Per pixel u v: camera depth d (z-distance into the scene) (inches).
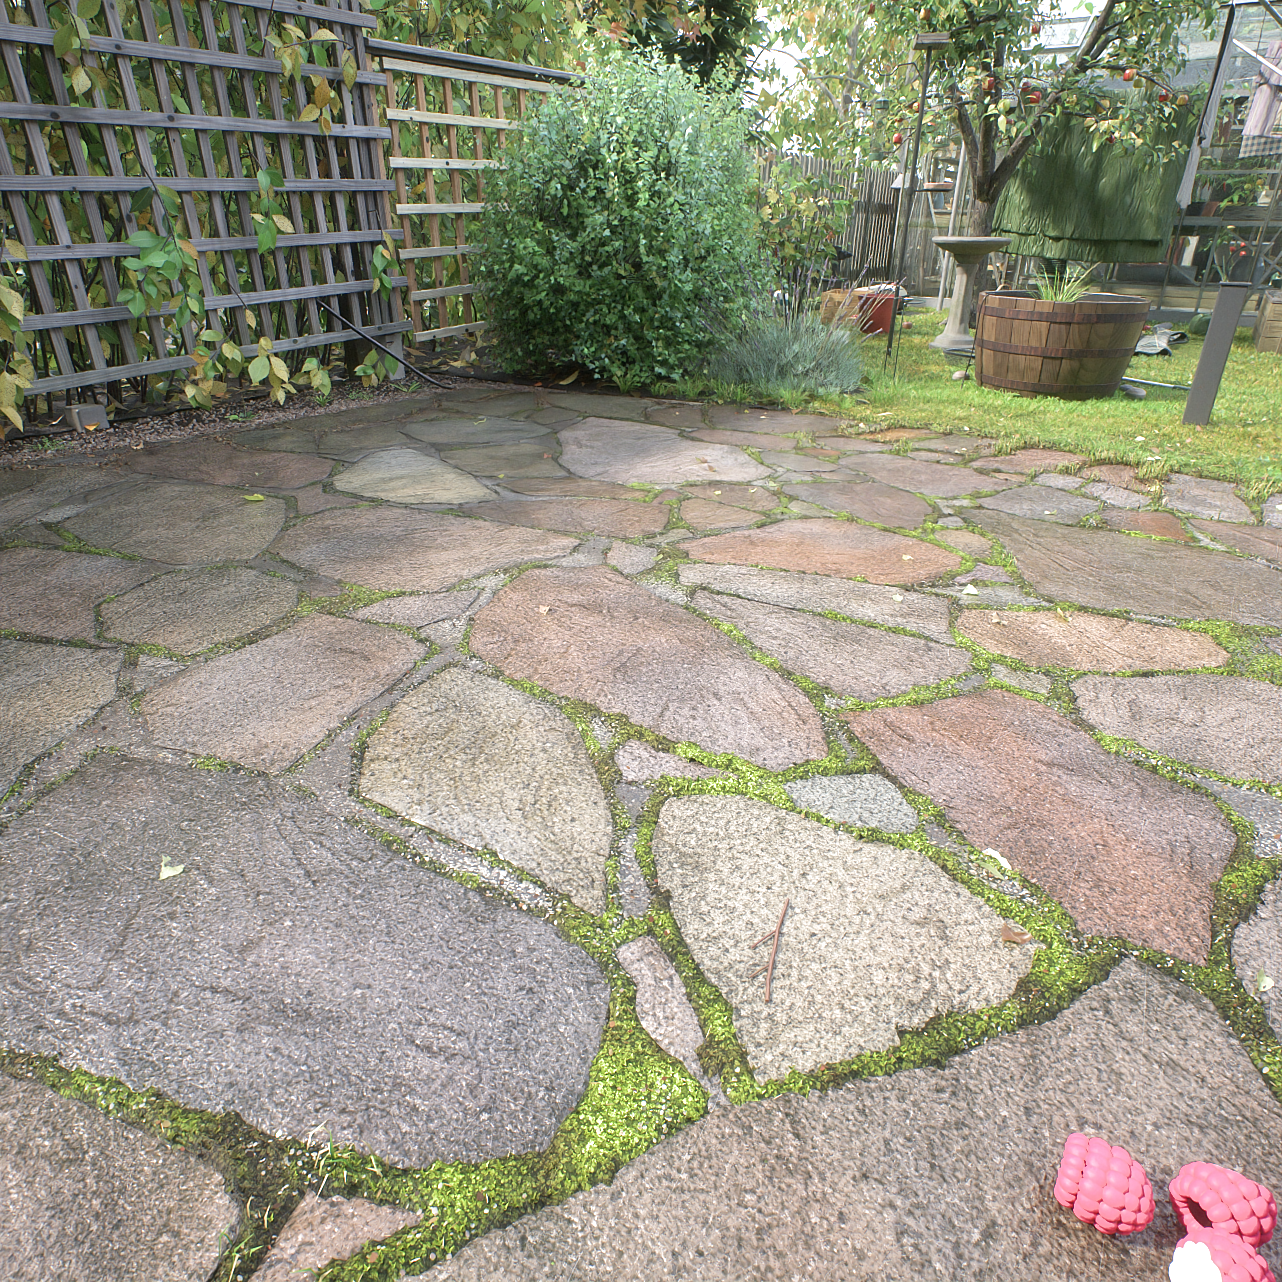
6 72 102.33
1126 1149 28.65
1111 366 148.17
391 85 149.40
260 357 133.20
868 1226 26.28
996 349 152.94
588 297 148.34
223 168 129.84
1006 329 149.96
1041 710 54.63
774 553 80.14
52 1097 29.69
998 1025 32.89
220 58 121.37
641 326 153.09
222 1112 29.28
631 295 148.05
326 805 44.77
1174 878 40.71
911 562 78.50
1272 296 221.72
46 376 122.80
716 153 144.90
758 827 43.69
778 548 81.39
